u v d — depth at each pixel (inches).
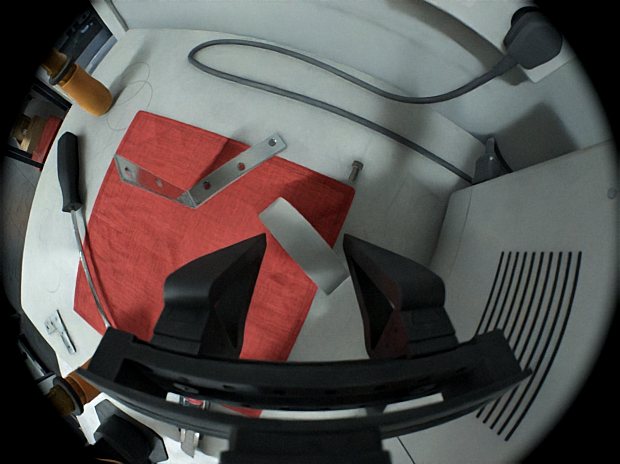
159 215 7.08
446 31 5.26
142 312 6.71
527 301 3.23
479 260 5.31
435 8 4.56
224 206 7.36
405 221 8.02
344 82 8.24
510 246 4.32
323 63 7.93
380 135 8.19
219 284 3.05
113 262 6.72
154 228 7.03
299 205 7.62
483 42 4.77
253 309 7.21
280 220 4.93
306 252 4.68
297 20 7.38
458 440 2.79
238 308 4.08
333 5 6.11
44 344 30.23
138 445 8.80
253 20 7.82
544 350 2.27
